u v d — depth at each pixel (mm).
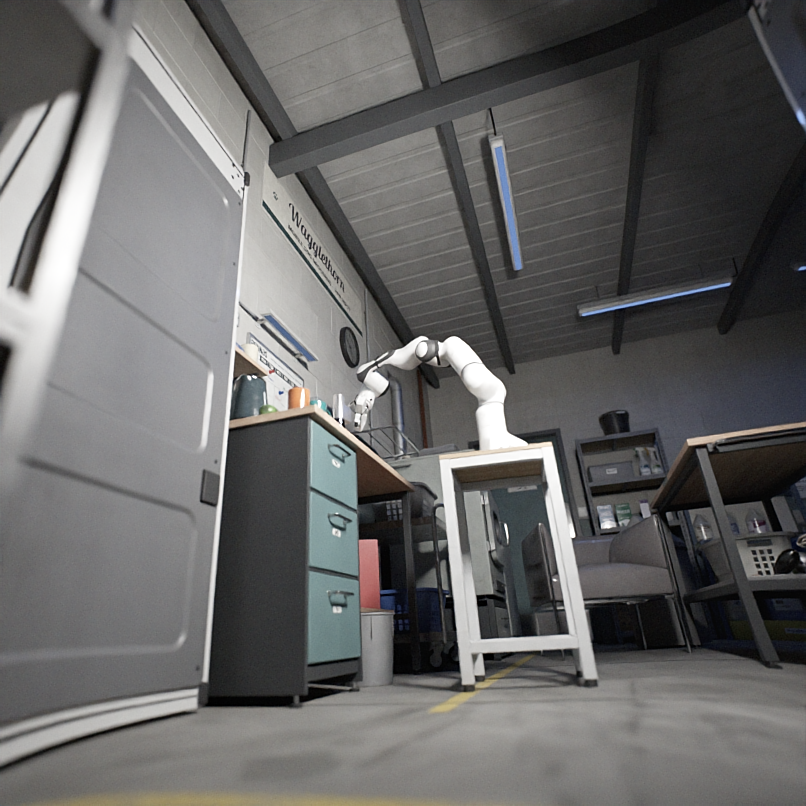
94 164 555
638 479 4727
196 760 810
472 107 2733
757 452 2343
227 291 1867
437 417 6129
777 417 4948
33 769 896
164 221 1602
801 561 2051
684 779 616
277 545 1601
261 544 1621
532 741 819
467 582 2003
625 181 3632
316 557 1610
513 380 5994
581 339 5624
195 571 1439
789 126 3302
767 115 3214
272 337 2674
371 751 813
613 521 4748
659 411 5334
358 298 4244
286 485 1673
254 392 1968
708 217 3997
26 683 945
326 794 599
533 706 1190
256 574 1587
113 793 680
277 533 1617
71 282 1214
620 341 5448
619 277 4596
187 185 1759
